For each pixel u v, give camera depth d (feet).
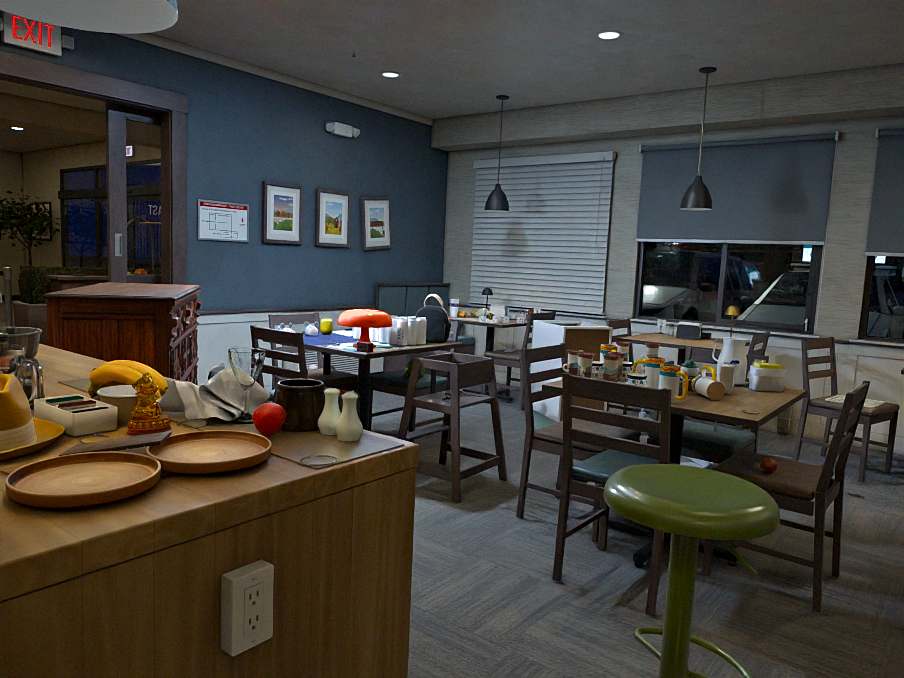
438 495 12.044
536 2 12.525
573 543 10.224
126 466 3.469
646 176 19.760
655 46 14.694
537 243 22.021
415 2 12.790
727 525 4.166
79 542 2.660
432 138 23.381
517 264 22.553
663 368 8.778
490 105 20.920
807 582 9.272
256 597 3.265
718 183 18.530
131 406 4.432
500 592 8.604
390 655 4.288
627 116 19.031
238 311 17.903
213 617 3.199
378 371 21.617
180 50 15.921
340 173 20.323
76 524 2.818
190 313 11.311
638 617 8.140
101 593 2.756
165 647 3.014
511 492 12.374
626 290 20.419
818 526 8.348
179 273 16.498
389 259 22.413
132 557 2.839
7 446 3.661
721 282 18.874
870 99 15.462
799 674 7.123
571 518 11.233
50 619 2.607
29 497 2.916
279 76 18.173
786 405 9.173
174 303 9.692
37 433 4.070
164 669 3.022
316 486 3.621
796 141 17.292
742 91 17.131
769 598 8.765
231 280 17.746
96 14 4.610
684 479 4.946
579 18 13.236
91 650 2.748
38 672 2.593
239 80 17.301
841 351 16.974
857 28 13.105
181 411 4.717
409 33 14.567
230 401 4.693
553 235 21.671
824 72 15.991
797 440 14.911
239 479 3.463
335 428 4.246
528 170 22.040
